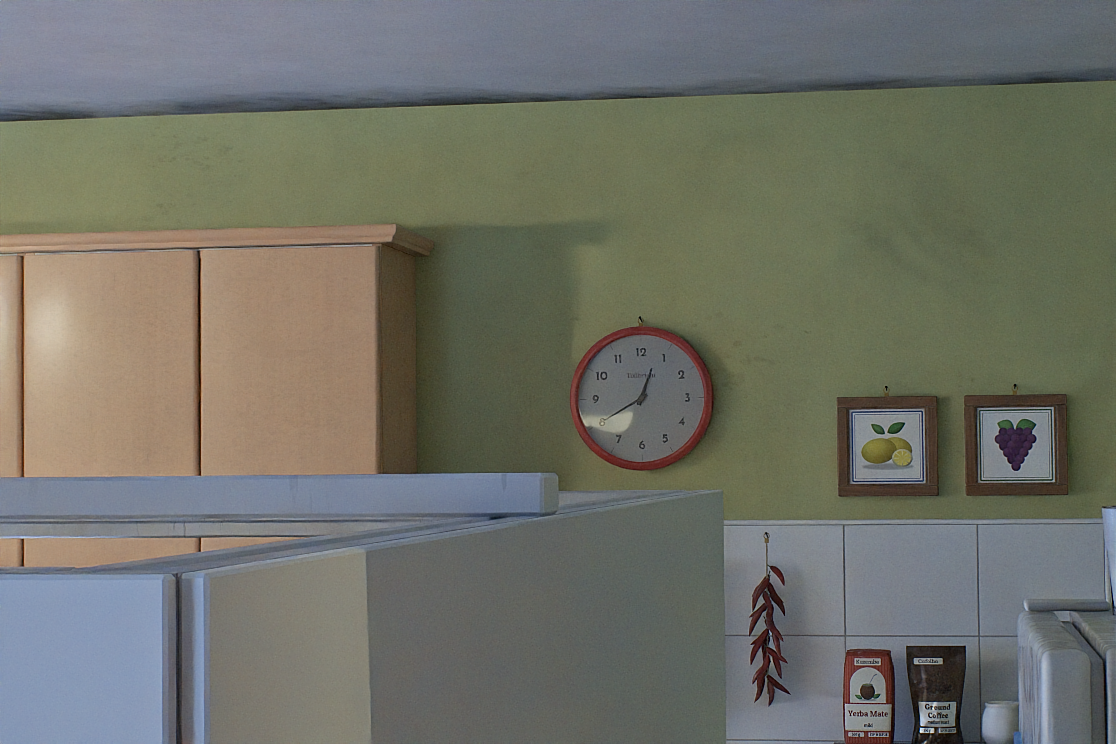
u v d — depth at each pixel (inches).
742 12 138.39
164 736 16.09
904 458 165.63
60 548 164.35
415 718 22.90
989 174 165.93
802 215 168.14
